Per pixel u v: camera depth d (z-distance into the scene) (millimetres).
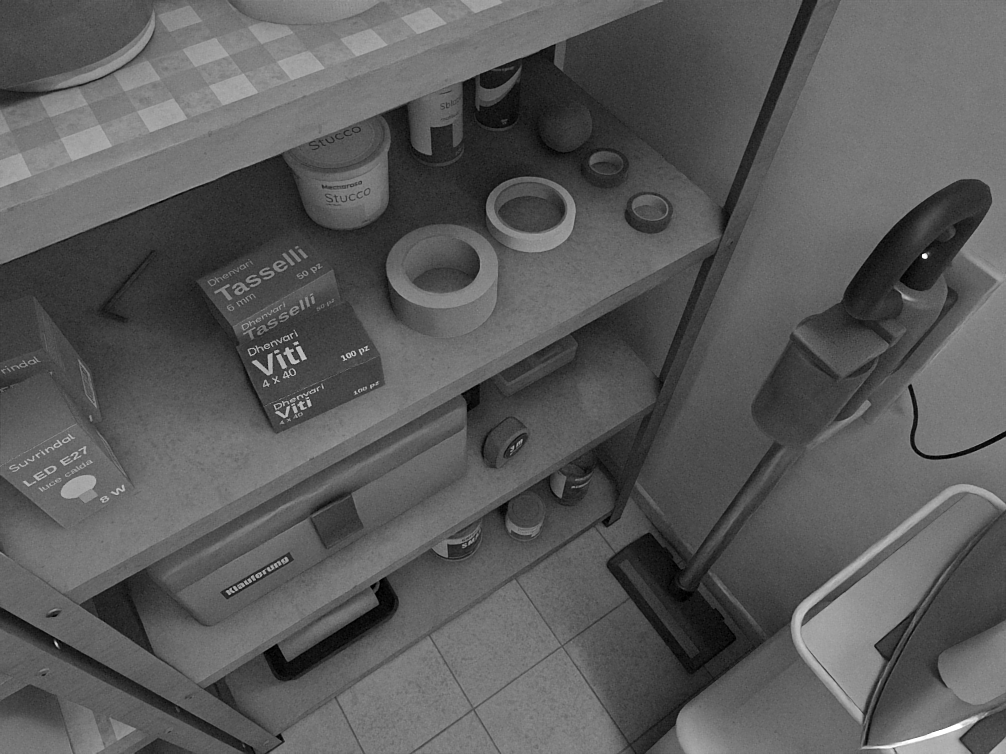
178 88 406
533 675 1388
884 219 761
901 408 857
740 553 1323
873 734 540
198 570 822
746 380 1079
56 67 390
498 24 444
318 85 409
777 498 1149
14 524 645
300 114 411
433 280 800
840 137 761
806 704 956
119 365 737
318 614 975
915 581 625
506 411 1126
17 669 650
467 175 892
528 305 782
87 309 776
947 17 621
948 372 780
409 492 993
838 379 659
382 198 834
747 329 1024
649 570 1450
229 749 1170
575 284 798
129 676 785
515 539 1440
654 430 1236
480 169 898
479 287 733
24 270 805
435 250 787
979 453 794
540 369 1143
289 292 723
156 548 642
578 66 1075
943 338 752
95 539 638
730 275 1003
